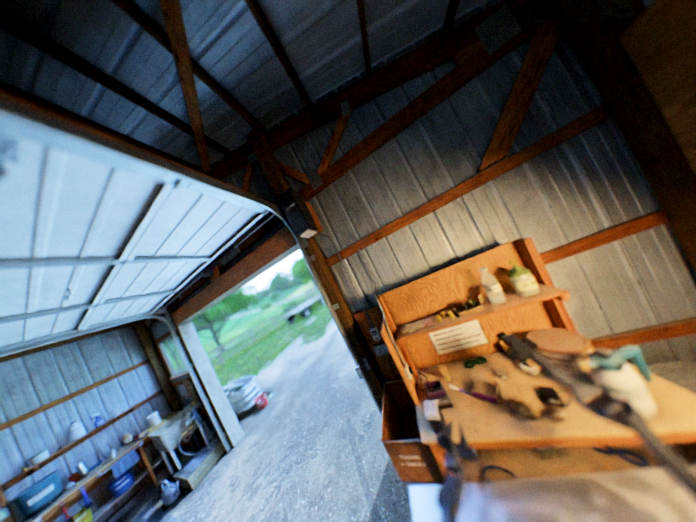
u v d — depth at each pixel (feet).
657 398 1.866
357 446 5.527
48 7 2.421
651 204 2.911
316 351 15.980
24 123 1.276
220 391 8.728
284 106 4.803
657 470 1.675
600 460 2.485
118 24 2.710
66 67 3.076
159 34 2.801
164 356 10.536
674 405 1.757
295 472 5.609
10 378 6.722
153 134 4.846
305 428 7.339
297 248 5.483
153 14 2.691
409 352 4.256
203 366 8.573
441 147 3.895
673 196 2.591
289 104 4.770
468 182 3.709
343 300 5.115
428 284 3.870
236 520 4.945
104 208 2.414
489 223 3.784
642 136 2.611
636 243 3.019
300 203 4.262
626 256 3.093
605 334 3.339
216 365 29.516
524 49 3.156
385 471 4.497
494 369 3.174
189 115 4.167
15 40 2.622
